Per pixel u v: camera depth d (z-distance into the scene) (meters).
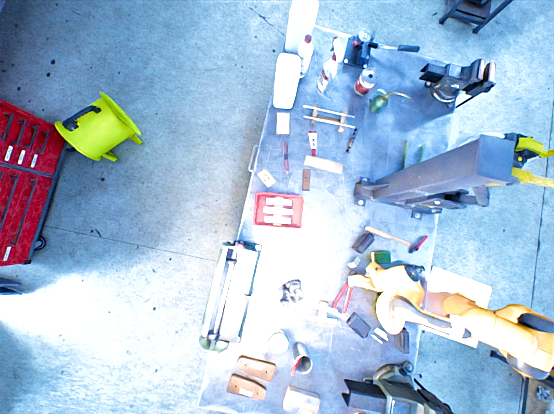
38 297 1.867
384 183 1.082
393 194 0.990
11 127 1.423
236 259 1.024
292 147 1.259
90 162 1.982
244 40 2.182
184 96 2.094
